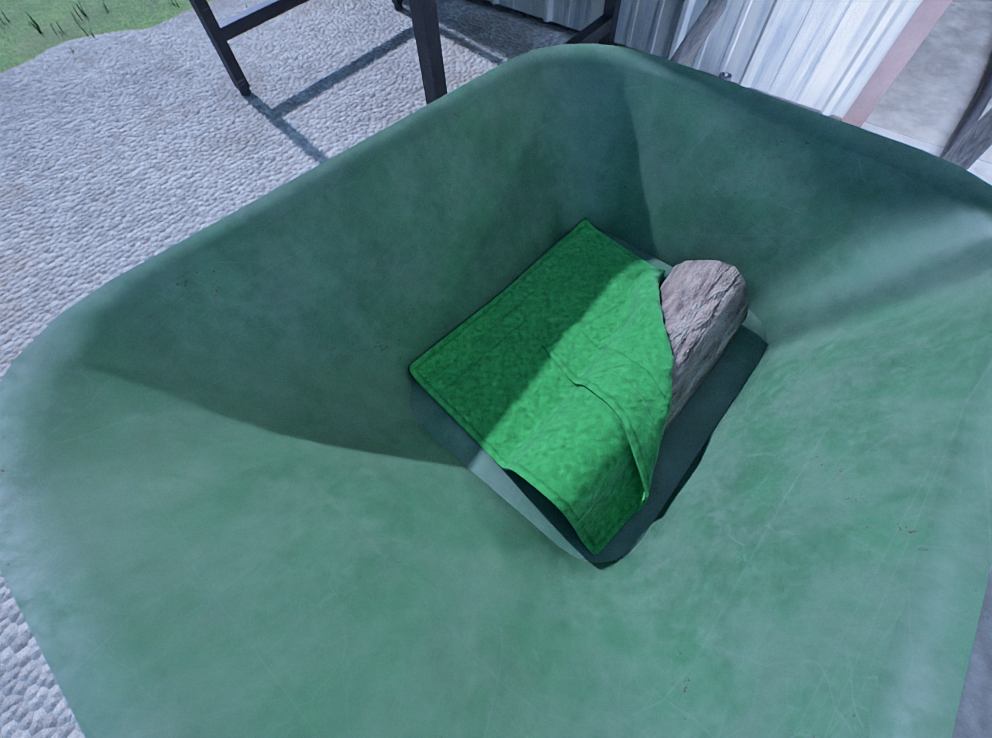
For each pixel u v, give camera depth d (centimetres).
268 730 24.2
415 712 28.5
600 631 39.9
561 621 40.7
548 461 47.8
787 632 29.7
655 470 54.6
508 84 58.7
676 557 43.8
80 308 36.6
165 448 36.1
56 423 32.2
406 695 29.1
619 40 177.2
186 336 41.0
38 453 30.7
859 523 32.1
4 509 28.0
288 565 33.0
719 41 156.1
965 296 42.2
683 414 58.1
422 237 56.4
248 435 41.7
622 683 34.7
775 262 61.2
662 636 37.3
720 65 160.9
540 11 189.3
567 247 73.0
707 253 66.3
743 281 59.1
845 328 52.4
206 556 30.6
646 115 62.8
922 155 49.0
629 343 55.4
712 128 58.5
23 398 32.5
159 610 26.6
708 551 41.1
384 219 52.0
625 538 50.8
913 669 24.1
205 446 38.3
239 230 42.6
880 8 126.1
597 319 65.1
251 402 44.0
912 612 25.8
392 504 43.6
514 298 68.1
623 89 62.6
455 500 48.9
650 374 51.0
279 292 46.1
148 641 25.0
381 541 39.1
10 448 30.4
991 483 29.3
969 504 28.8
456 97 55.4
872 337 47.7
